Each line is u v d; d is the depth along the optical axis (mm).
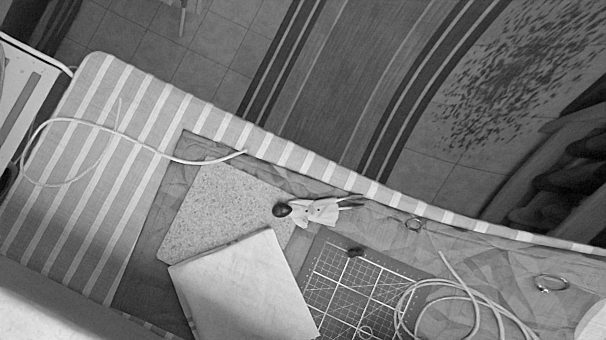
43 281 767
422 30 1514
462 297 514
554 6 1511
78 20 1539
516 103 1481
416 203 535
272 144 545
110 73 559
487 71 1496
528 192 1446
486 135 1471
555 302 515
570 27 1502
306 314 506
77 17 1540
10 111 568
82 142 548
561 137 1409
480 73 1496
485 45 1506
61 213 537
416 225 528
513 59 1497
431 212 533
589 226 1196
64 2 1464
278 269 511
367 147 1468
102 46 1526
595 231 1195
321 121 1481
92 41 1528
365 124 1478
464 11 1516
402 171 1460
